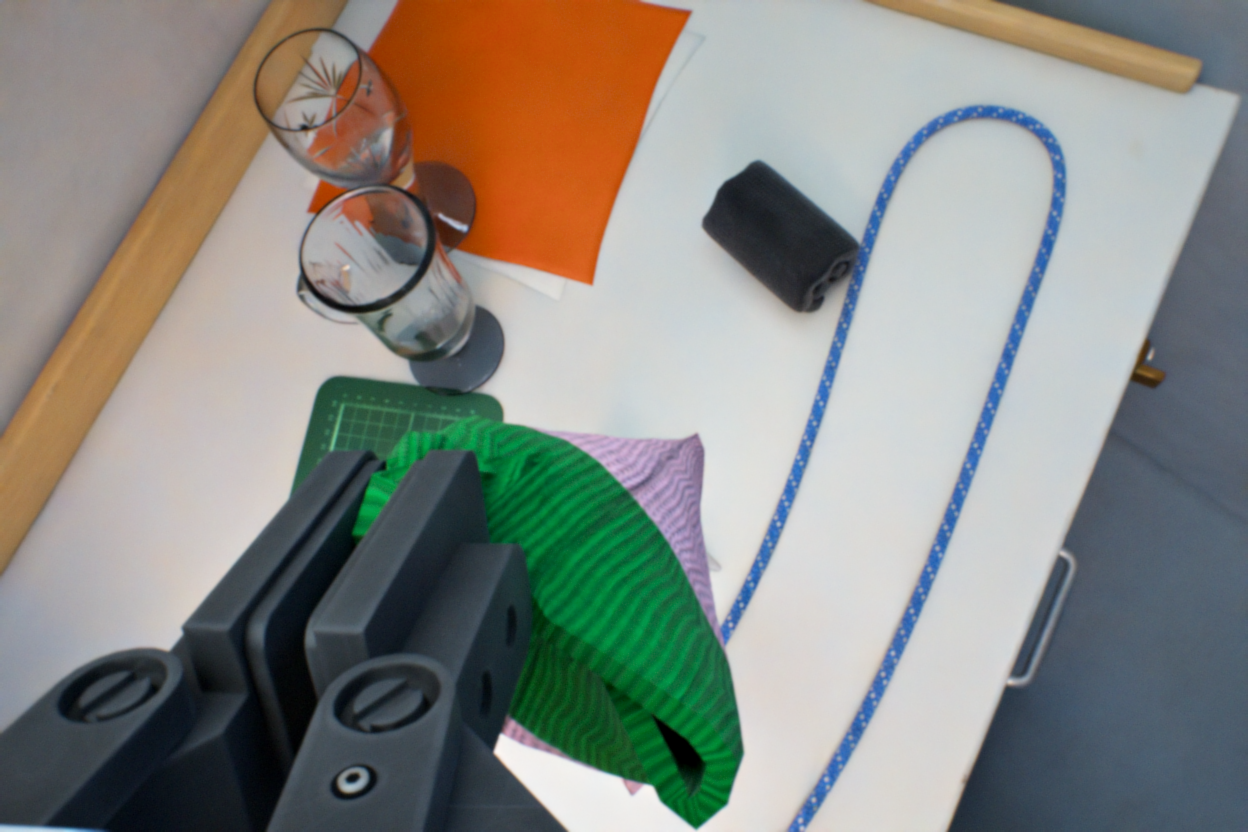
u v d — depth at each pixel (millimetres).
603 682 141
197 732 97
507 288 692
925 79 684
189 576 673
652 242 684
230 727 98
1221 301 948
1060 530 592
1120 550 1300
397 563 106
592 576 143
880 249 656
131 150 676
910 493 611
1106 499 1319
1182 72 633
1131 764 1232
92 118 639
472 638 107
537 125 720
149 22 649
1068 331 622
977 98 674
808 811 566
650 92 711
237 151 735
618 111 713
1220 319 972
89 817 85
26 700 669
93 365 693
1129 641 1269
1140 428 1275
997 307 633
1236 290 920
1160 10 723
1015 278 636
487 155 718
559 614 136
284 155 752
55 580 689
